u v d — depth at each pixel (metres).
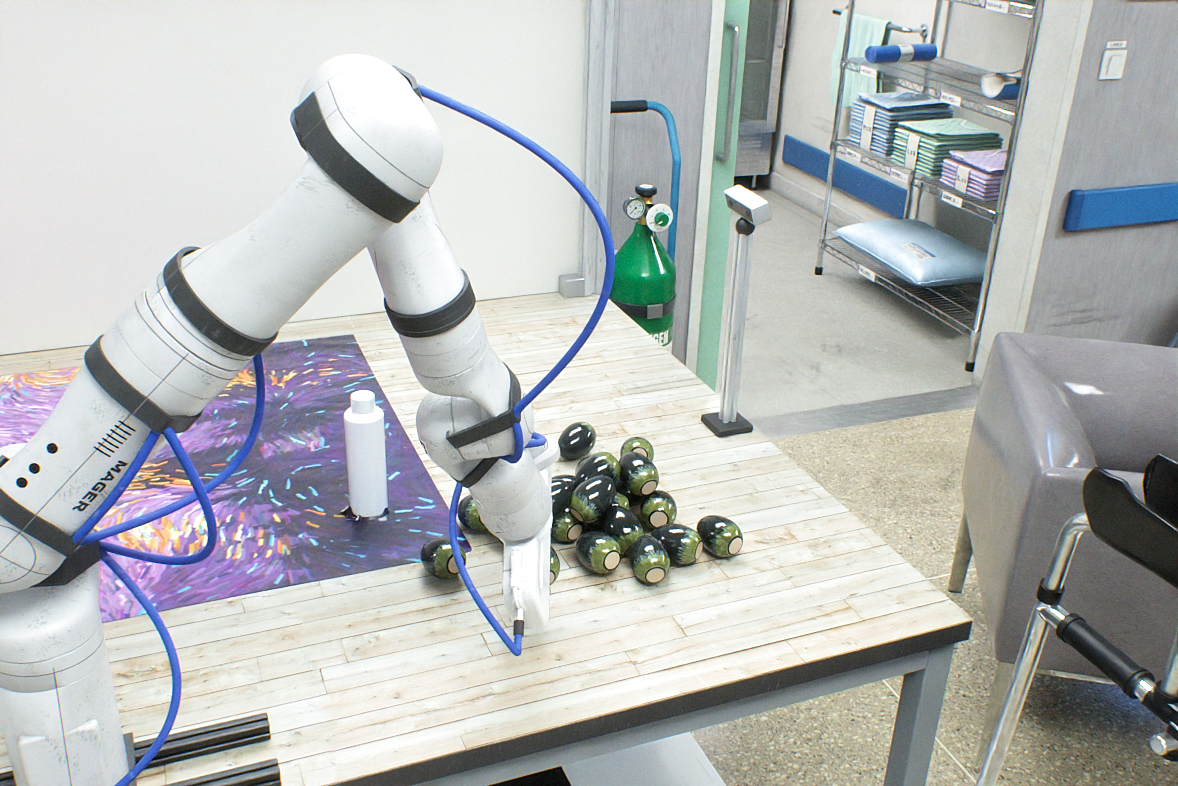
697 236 3.304
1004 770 2.413
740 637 1.314
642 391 1.890
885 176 5.390
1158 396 2.548
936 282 4.512
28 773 0.977
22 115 1.805
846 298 4.895
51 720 0.965
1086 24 3.472
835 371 4.213
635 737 1.237
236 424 1.741
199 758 1.118
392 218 0.829
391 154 0.793
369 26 1.946
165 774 1.098
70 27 1.779
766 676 1.261
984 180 4.100
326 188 0.794
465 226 2.160
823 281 5.076
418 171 0.811
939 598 1.394
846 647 1.304
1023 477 2.178
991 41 4.611
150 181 1.916
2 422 1.724
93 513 0.873
